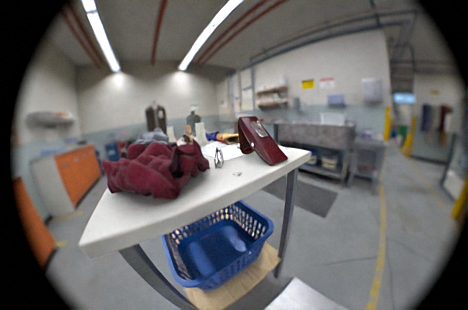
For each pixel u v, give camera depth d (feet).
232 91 12.433
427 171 4.221
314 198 4.744
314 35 7.642
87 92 6.453
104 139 8.314
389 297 0.843
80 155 4.818
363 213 3.326
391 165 6.280
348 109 5.448
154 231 0.456
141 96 9.904
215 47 9.182
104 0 2.034
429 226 1.573
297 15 5.662
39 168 2.001
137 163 0.501
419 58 4.869
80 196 4.019
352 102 5.188
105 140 8.390
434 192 2.563
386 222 2.599
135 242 0.399
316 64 6.038
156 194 0.525
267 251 2.033
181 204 0.584
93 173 6.112
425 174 4.035
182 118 13.050
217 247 2.164
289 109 8.333
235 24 6.785
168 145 1.057
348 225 3.066
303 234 3.186
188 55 9.003
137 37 5.813
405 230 1.997
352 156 5.776
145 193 0.559
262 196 5.367
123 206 0.525
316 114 6.961
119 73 7.994
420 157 5.939
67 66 3.924
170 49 8.769
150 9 3.935
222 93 14.190
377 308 0.797
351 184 5.233
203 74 13.459
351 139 5.527
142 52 7.847
